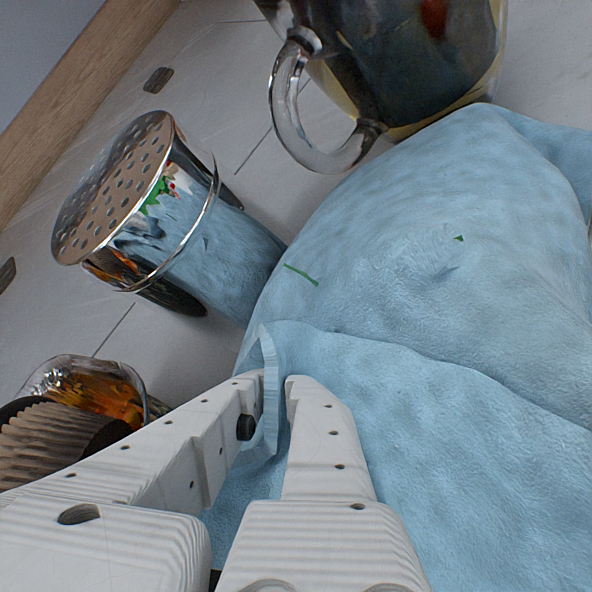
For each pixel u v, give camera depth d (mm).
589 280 123
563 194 128
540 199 124
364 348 111
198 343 242
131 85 566
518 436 83
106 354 294
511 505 85
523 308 92
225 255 162
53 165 614
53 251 160
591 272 126
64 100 591
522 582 85
